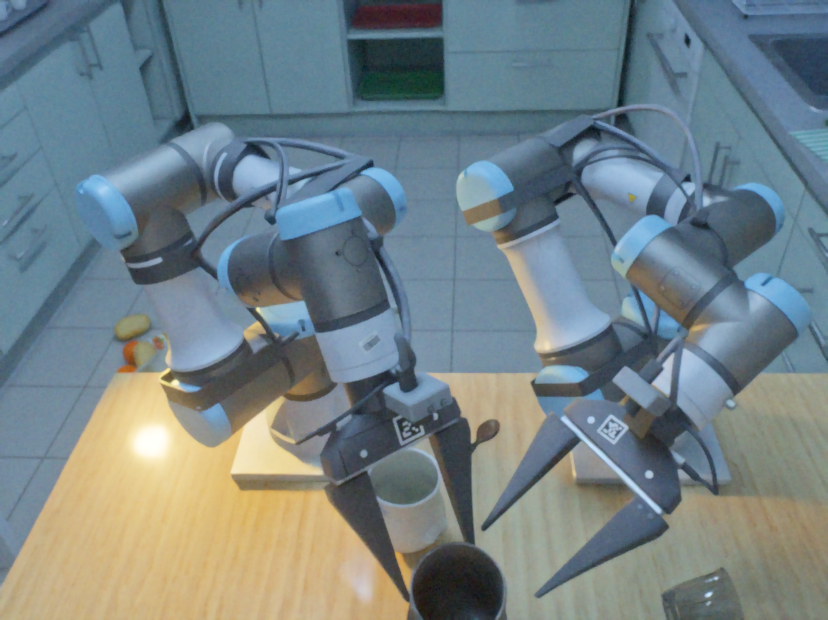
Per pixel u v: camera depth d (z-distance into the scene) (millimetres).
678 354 575
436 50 4030
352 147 3724
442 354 2471
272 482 960
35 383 2447
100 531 912
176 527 912
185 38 3509
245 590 841
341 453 557
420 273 2842
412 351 517
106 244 733
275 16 3418
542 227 782
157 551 886
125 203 700
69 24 2624
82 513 935
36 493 2086
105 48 2963
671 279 641
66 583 858
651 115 2996
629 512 601
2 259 2318
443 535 886
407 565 856
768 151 1848
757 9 2315
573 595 818
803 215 1652
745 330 608
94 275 2929
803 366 1648
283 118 3801
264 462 969
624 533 596
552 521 895
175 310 772
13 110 2370
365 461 566
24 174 2430
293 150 3727
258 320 816
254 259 591
